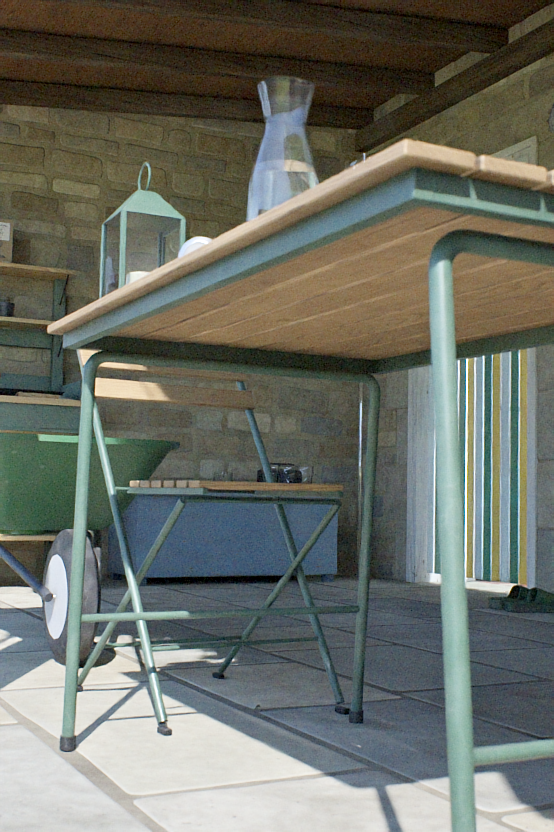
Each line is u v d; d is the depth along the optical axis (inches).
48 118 210.14
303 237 40.63
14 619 140.19
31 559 203.53
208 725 77.91
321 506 213.64
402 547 221.77
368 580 79.73
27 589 183.83
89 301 212.01
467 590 200.85
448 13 189.24
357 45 201.05
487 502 201.49
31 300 206.40
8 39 179.25
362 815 56.59
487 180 35.30
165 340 73.34
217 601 169.69
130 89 214.69
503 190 35.64
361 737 75.02
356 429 238.84
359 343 72.87
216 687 93.37
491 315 60.85
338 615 153.13
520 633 136.66
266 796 59.77
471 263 47.66
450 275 36.23
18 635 124.73
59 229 209.74
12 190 206.14
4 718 78.89
